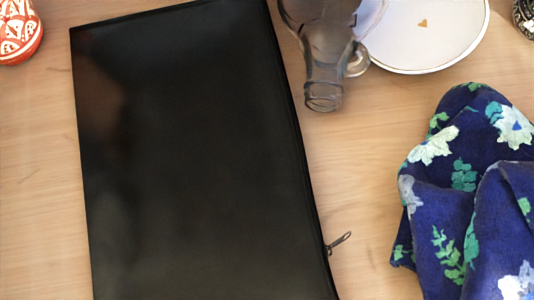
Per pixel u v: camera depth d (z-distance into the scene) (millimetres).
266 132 453
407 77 482
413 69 462
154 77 464
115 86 465
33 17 469
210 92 461
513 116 441
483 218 400
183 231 432
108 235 437
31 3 465
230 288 428
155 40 480
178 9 494
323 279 424
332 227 449
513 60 488
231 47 472
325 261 428
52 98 479
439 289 409
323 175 460
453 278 411
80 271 441
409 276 440
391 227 450
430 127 456
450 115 457
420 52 474
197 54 472
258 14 479
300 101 476
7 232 449
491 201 402
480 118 433
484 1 459
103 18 499
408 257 431
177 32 483
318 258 428
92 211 444
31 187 458
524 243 400
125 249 432
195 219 434
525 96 479
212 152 448
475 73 484
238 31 477
